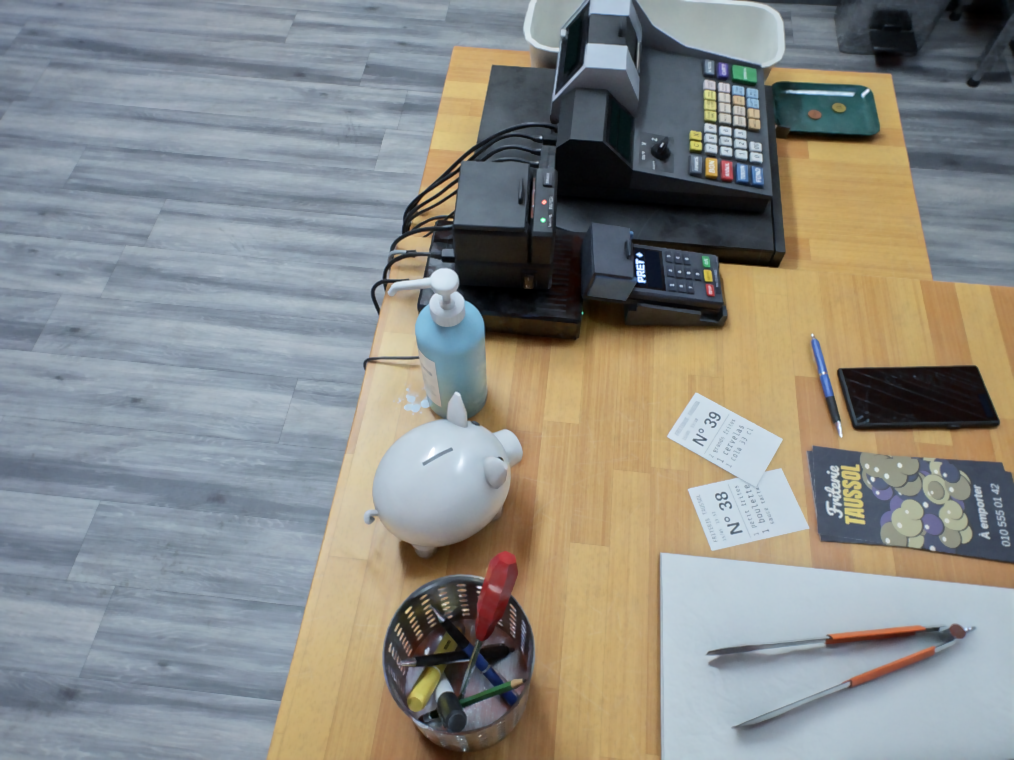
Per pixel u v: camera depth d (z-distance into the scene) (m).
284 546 1.743
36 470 1.844
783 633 0.754
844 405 0.897
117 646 1.633
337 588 0.788
